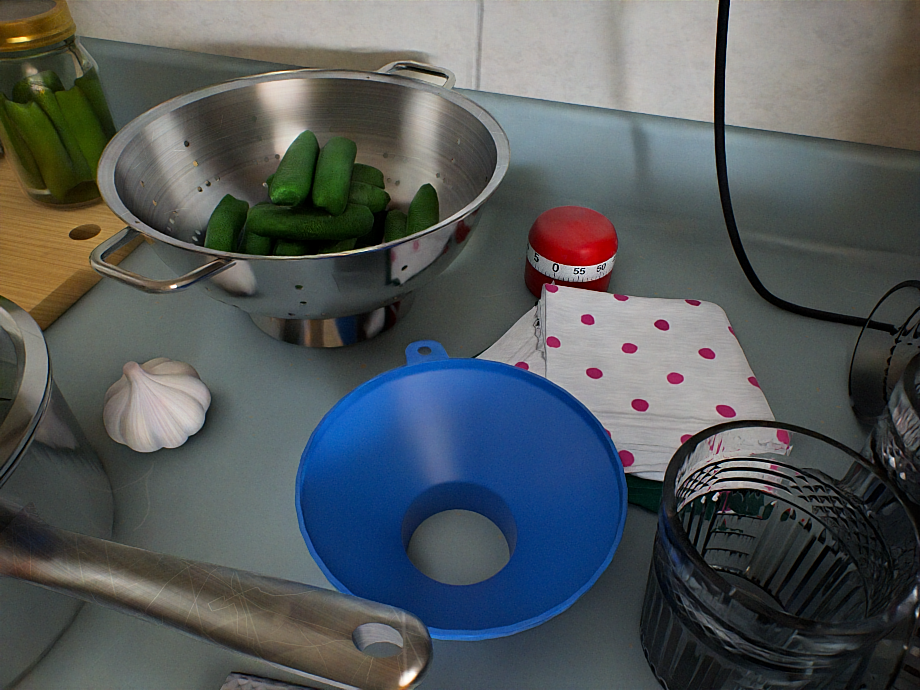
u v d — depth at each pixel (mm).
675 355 398
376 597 253
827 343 448
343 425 309
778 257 522
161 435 349
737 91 485
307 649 189
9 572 228
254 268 325
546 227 447
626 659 290
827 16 440
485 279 491
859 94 465
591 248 435
